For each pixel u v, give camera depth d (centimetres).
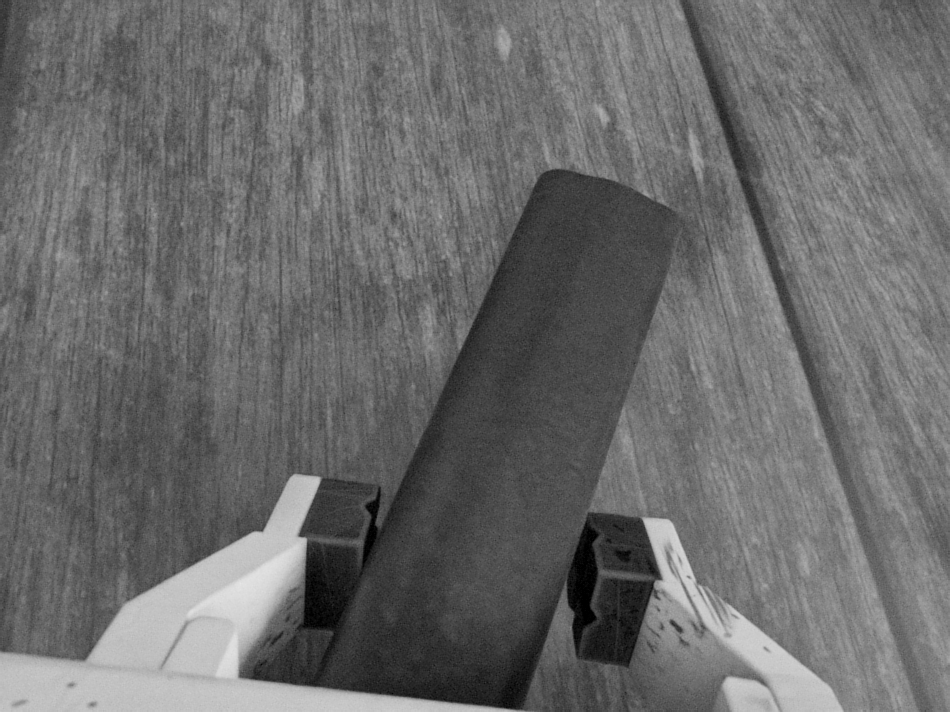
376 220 21.5
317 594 9.9
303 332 19.9
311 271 20.7
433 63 24.1
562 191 11.5
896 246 22.3
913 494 19.2
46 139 21.9
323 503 10.2
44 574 17.0
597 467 9.9
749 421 19.7
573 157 22.9
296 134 22.6
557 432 9.8
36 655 16.3
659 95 24.2
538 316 10.4
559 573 9.2
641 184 22.7
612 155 23.0
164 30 23.9
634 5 25.8
